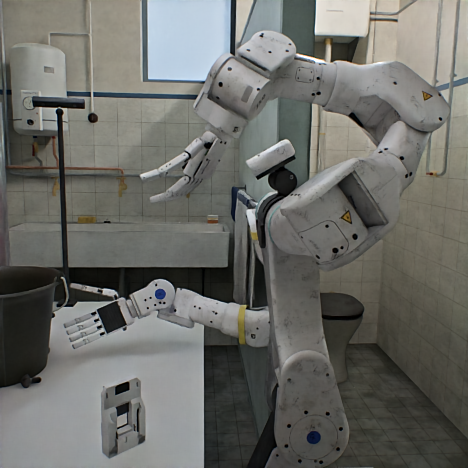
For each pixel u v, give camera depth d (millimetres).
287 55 809
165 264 2739
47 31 2898
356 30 2818
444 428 2300
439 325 2481
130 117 3004
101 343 1387
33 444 895
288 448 992
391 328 3100
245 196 1844
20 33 2888
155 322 1572
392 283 3088
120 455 866
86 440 910
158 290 1288
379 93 830
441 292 2463
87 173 3011
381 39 3051
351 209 777
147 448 888
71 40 2916
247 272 1788
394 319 3053
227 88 791
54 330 1484
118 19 2917
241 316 1275
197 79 3110
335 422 989
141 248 2711
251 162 952
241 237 1886
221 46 3089
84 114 2981
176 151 3058
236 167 3102
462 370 2263
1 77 2919
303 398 976
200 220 3139
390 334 3116
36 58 2621
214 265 2762
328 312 2629
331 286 3277
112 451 869
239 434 2221
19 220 3053
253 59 787
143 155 3047
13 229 2796
